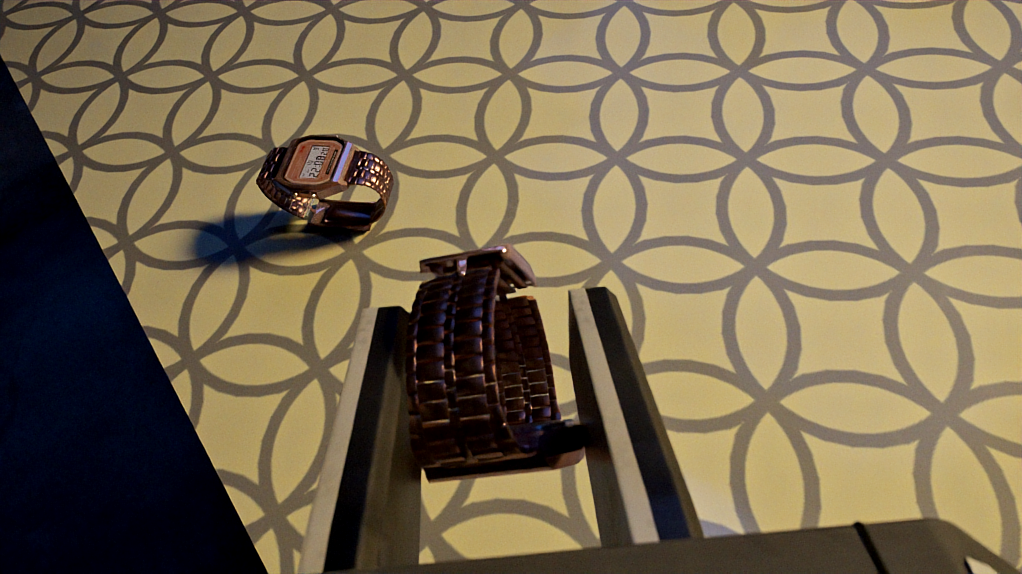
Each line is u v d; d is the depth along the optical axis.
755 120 0.323
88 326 1.286
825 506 0.227
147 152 0.366
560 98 0.348
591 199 0.310
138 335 1.260
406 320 0.116
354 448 0.088
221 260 0.318
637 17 0.375
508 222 0.309
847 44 0.342
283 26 0.412
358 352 0.107
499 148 0.335
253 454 0.263
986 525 0.218
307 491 0.253
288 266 0.311
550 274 0.291
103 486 1.106
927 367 0.248
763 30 0.356
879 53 0.336
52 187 1.507
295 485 0.254
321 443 0.262
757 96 0.331
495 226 0.309
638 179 0.313
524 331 0.155
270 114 0.370
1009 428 0.233
